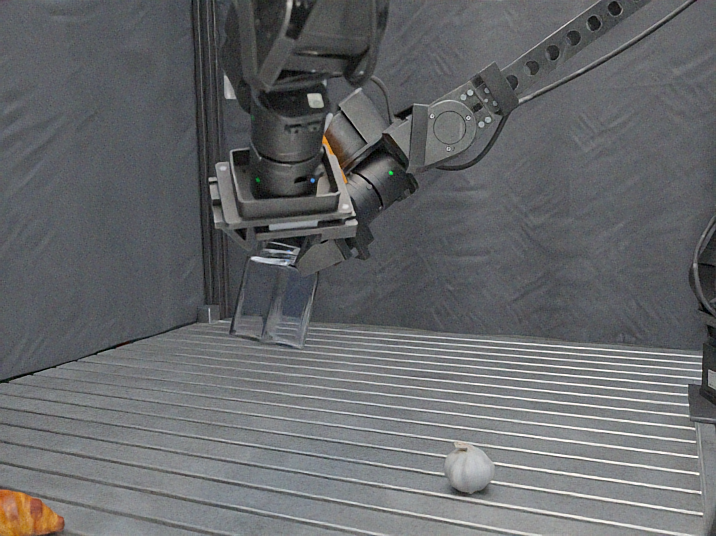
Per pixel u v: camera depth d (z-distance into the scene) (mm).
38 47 1215
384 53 1473
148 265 1485
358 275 1559
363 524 656
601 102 1310
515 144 1388
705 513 632
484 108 742
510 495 711
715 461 685
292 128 505
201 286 1655
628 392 1041
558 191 1359
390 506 692
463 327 1454
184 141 1593
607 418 932
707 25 1223
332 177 596
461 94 741
